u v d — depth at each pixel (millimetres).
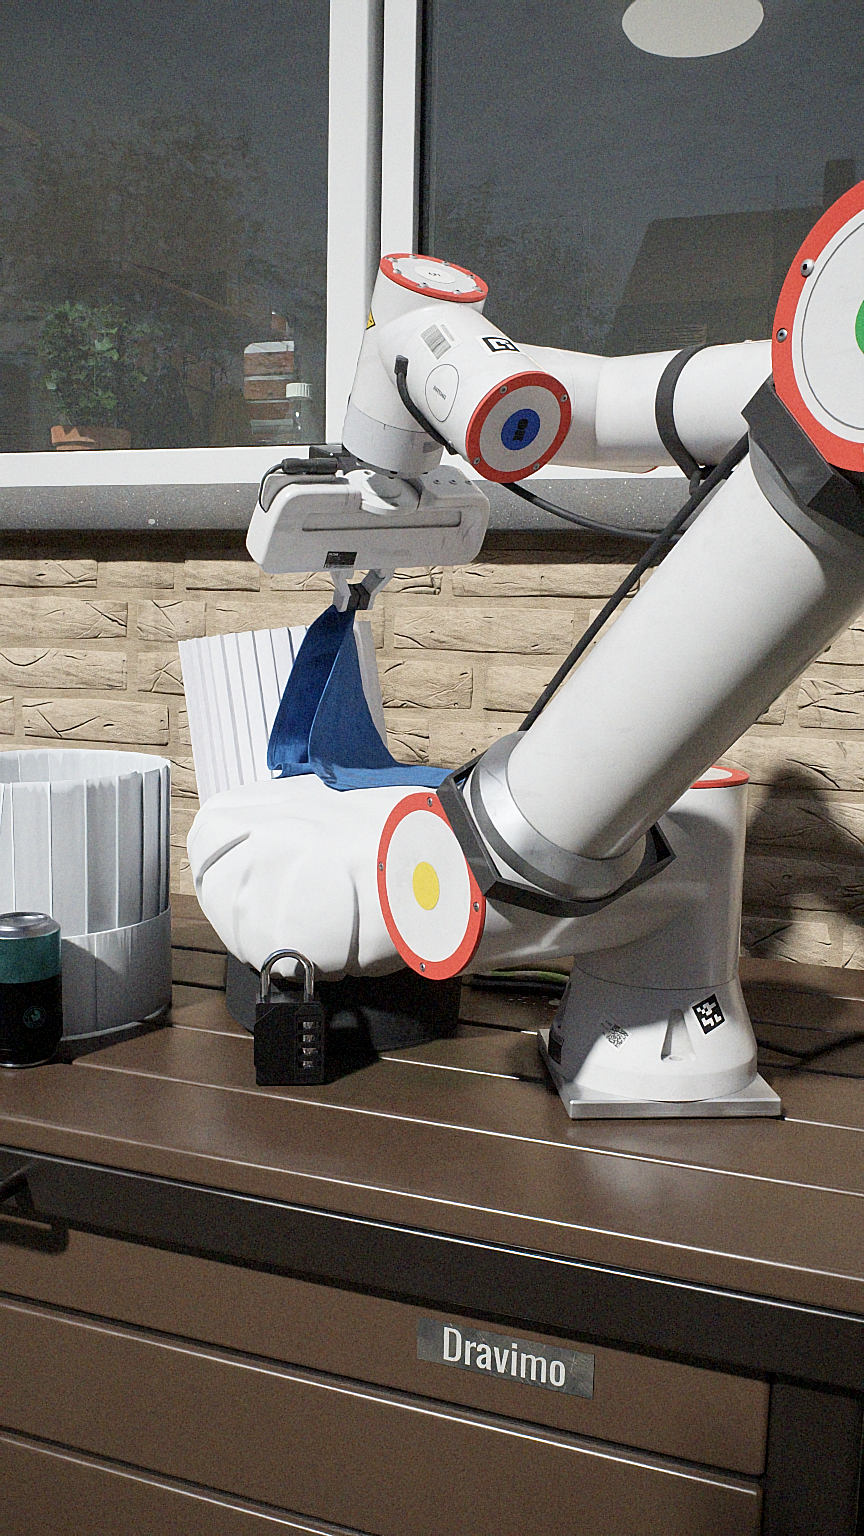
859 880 1281
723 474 655
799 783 1288
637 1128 837
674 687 632
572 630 1352
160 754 1546
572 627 1352
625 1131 832
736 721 644
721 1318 684
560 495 1298
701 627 609
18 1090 879
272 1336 814
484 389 815
